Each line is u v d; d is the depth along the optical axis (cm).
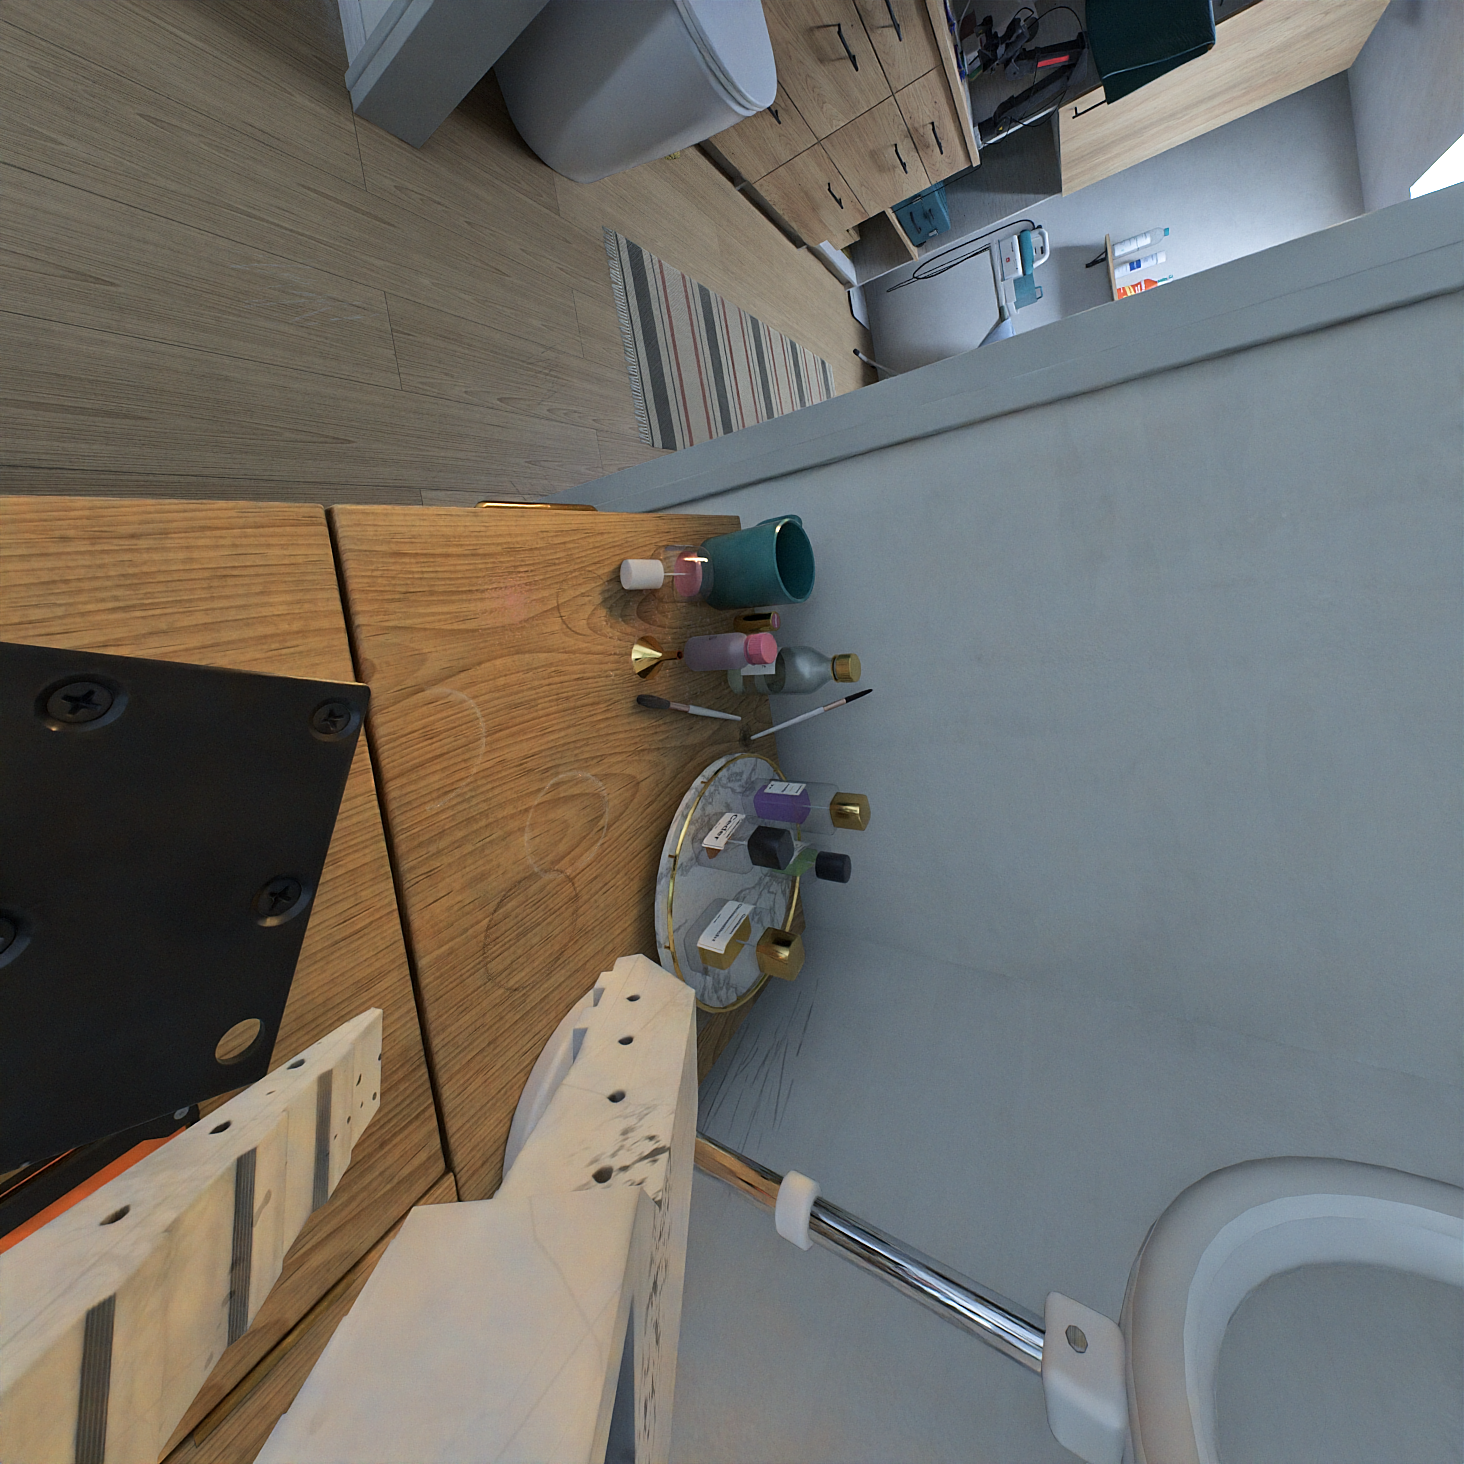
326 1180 6.8
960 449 51.6
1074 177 258.2
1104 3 195.6
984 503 51.0
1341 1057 41.9
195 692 12.0
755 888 50.4
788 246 267.7
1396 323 36.3
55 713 10.5
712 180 211.0
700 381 185.9
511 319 123.9
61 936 10.1
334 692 14.2
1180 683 44.6
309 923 24.3
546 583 37.1
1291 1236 24.0
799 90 182.8
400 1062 26.6
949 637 54.1
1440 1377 26.4
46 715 10.4
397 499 98.3
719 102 118.8
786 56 170.0
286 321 87.2
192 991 11.5
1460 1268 22.7
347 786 26.1
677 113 120.8
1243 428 40.9
